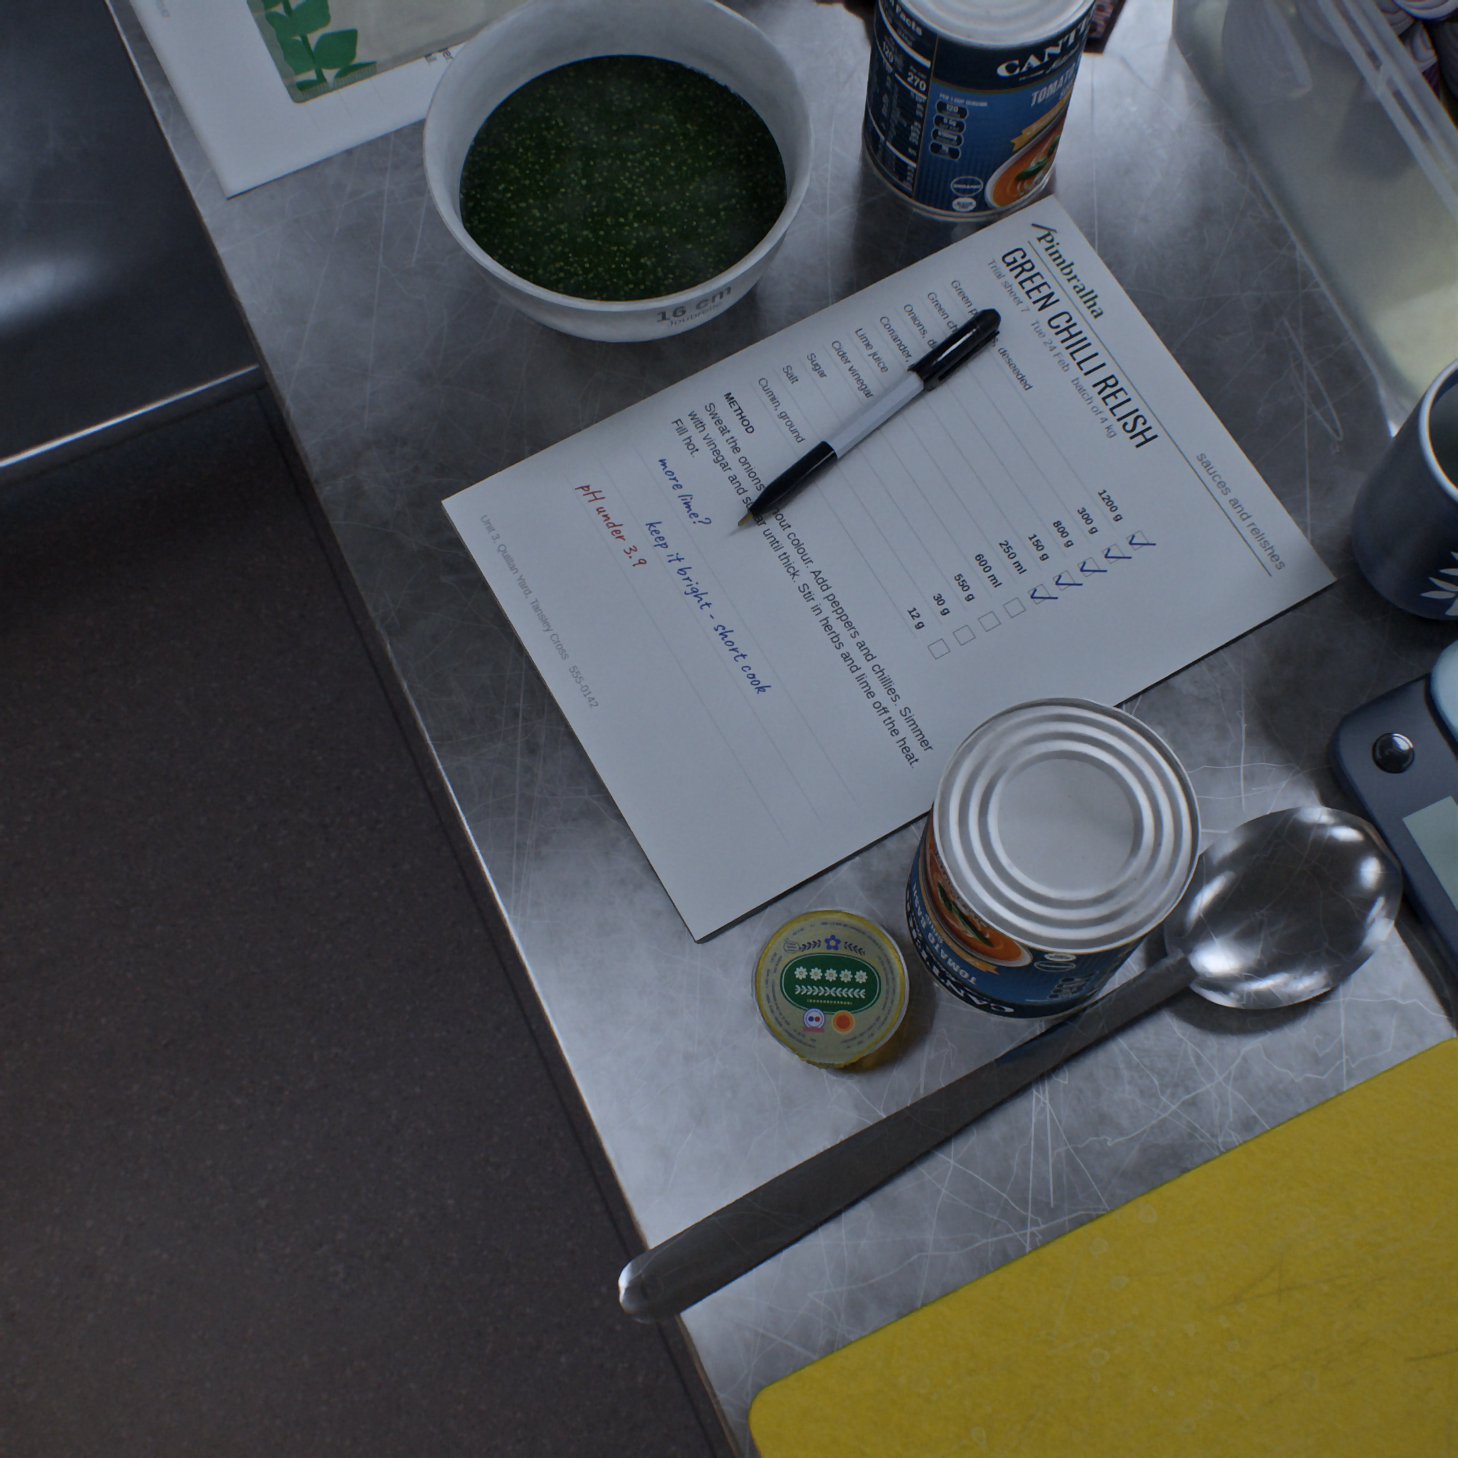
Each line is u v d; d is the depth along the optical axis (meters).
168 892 1.661
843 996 0.713
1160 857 0.635
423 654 0.774
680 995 0.729
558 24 0.806
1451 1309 0.683
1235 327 0.830
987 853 0.635
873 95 0.819
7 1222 1.567
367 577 0.785
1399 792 0.746
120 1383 1.527
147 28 0.873
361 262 0.834
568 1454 1.514
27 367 1.492
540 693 0.769
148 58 0.868
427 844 1.679
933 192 0.834
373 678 1.730
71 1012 1.625
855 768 0.757
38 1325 1.541
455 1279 1.557
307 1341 1.540
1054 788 0.643
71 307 1.510
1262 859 0.742
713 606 0.779
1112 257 0.841
